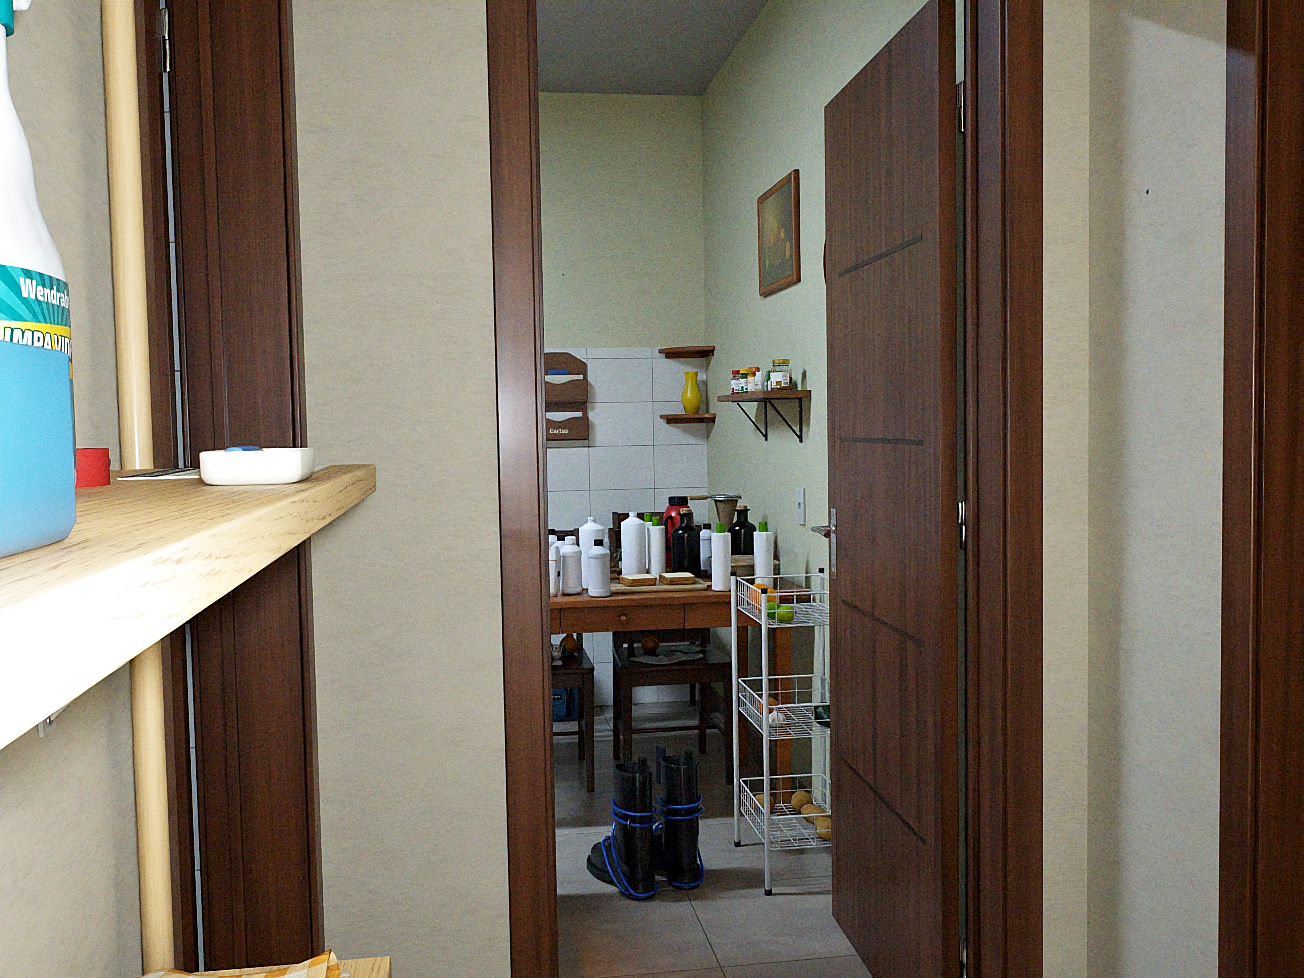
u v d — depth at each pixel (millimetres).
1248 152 1614
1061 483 2072
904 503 2416
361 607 1901
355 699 1907
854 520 2775
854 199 2711
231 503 413
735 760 3577
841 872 2964
